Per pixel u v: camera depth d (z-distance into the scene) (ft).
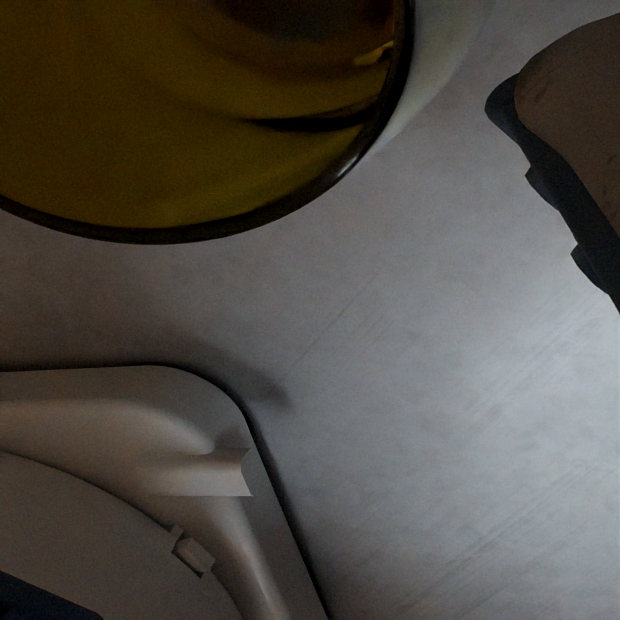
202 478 0.844
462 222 0.762
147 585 0.836
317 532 0.970
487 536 0.919
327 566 0.991
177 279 0.855
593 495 0.865
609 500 0.863
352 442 0.900
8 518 0.818
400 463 0.899
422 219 0.769
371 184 0.764
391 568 0.971
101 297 0.885
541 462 0.860
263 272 0.830
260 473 0.859
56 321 0.913
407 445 0.886
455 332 0.814
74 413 0.865
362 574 0.985
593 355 0.793
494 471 0.878
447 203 0.757
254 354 0.876
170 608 0.840
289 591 0.949
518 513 0.896
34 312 0.914
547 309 0.782
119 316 0.891
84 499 0.862
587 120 0.165
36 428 0.894
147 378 0.878
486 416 0.849
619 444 0.831
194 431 0.846
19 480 0.857
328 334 0.846
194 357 0.894
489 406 0.843
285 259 0.818
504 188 0.739
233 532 0.893
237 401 0.908
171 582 0.855
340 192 0.774
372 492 0.925
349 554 0.975
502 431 0.853
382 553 0.963
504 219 0.752
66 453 0.901
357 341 0.842
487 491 0.891
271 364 0.877
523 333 0.799
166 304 0.871
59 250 0.870
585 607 0.937
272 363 0.876
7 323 0.929
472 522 0.915
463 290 0.792
